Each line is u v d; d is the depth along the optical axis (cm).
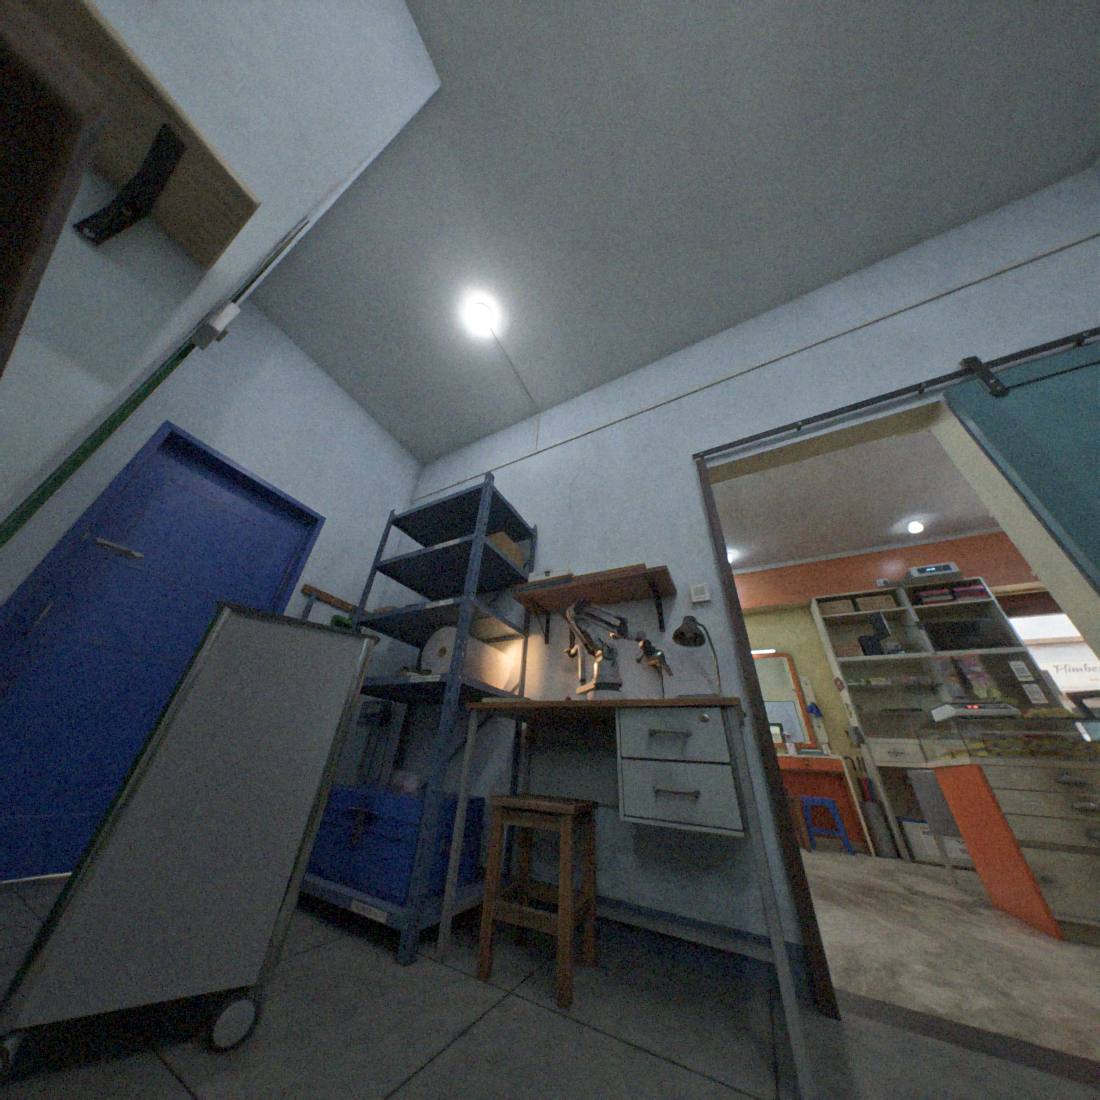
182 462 203.5
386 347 265.1
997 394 138.7
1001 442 131.2
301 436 258.0
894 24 140.4
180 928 70.9
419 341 259.7
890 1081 73.3
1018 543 130.1
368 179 188.2
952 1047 84.7
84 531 158.8
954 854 304.8
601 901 131.3
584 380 277.3
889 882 237.2
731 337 233.8
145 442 182.5
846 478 346.7
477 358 267.8
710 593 163.7
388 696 205.0
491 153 177.2
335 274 226.7
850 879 237.2
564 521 231.0
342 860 133.5
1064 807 172.1
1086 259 151.0
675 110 162.1
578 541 217.3
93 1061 64.2
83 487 161.2
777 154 171.4
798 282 214.4
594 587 170.3
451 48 151.8
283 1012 79.6
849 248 199.4
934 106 156.5
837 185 178.9
